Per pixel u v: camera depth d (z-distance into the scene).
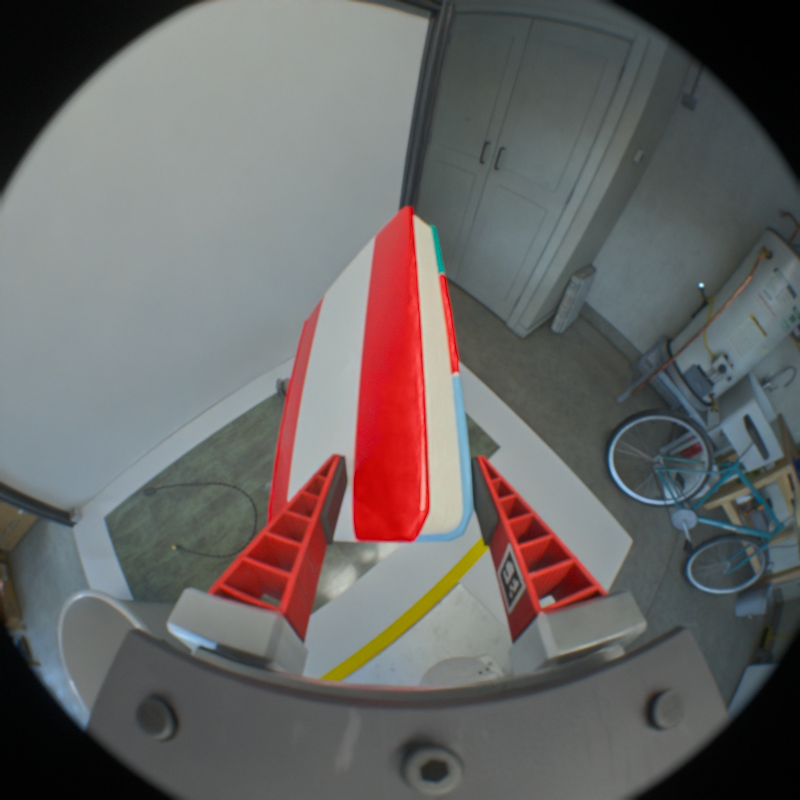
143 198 0.204
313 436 0.147
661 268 1.394
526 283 1.623
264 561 0.063
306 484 0.084
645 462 1.509
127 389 0.375
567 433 1.538
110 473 0.430
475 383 0.723
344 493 0.099
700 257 1.084
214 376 0.539
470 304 2.004
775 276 0.466
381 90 0.285
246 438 0.566
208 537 0.447
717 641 0.752
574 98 0.654
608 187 0.891
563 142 0.880
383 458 0.094
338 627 0.409
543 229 1.311
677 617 0.939
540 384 1.699
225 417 0.583
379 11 0.135
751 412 0.871
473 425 0.658
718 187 0.668
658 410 1.035
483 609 0.444
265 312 0.529
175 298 0.355
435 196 1.706
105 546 0.365
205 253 0.343
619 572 1.122
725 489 1.226
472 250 1.789
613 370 1.912
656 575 1.105
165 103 0.122
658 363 1.366
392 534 0.081
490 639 0.412
